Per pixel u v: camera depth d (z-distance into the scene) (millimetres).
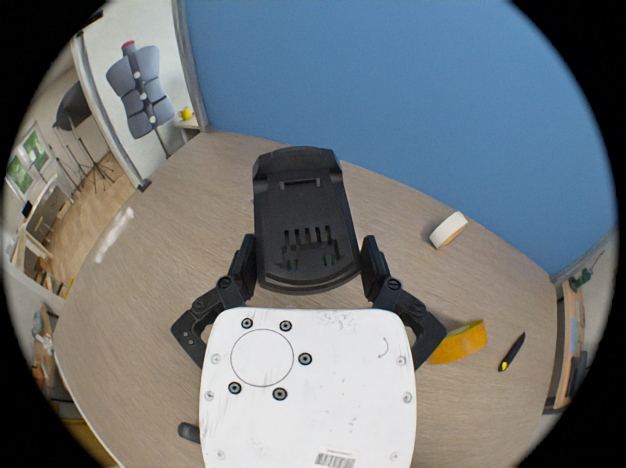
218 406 54
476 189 459
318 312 93
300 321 89
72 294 332
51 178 1176
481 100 269
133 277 408
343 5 232
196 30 358
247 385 62
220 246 472
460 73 252
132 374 268
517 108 210
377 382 63
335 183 169
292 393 60
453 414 242
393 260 462
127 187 1859
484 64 192
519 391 210
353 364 70
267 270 137
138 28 369
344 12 250
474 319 370
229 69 499
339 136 582
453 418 236
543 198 296
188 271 432
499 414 193
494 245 490
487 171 395
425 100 362
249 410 54
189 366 314
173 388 278
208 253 460
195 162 657
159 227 498
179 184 594
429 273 443
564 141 139
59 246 1308
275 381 64
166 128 1152
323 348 77
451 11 129
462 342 239
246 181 593
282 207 143
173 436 204
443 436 212
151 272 422
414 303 107
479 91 255
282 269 138
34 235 985
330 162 156
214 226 503
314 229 137
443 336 90
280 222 138
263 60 442
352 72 393
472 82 249
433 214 545
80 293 345
